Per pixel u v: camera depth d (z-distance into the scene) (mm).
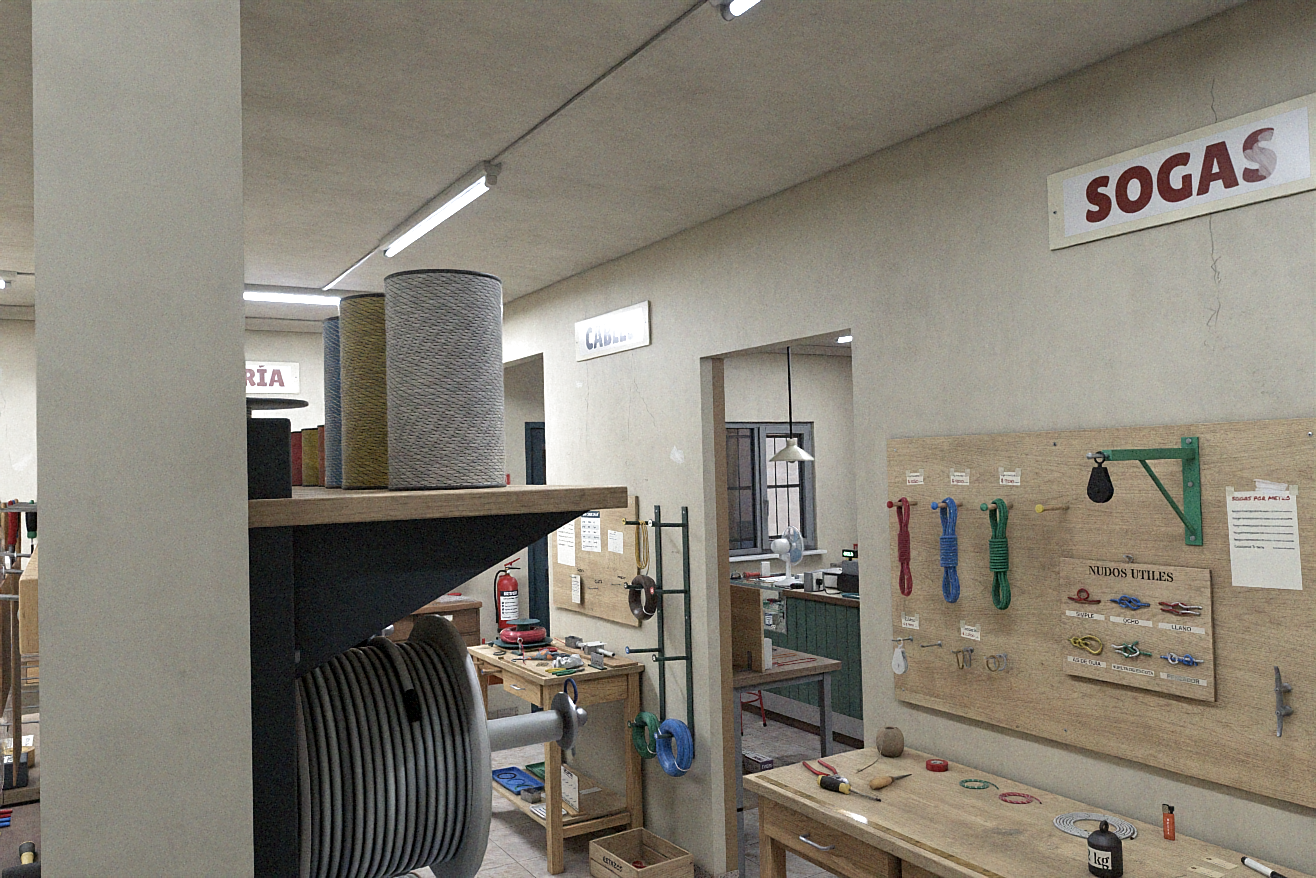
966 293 2903
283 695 733
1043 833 2360
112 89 637
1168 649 2346
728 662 4147
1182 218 2328
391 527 797
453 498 795
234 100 675
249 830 663
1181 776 2356
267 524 723
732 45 2365
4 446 5563
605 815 4885
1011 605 2753
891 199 3163
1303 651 2103
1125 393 2471
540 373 7261
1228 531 2236
